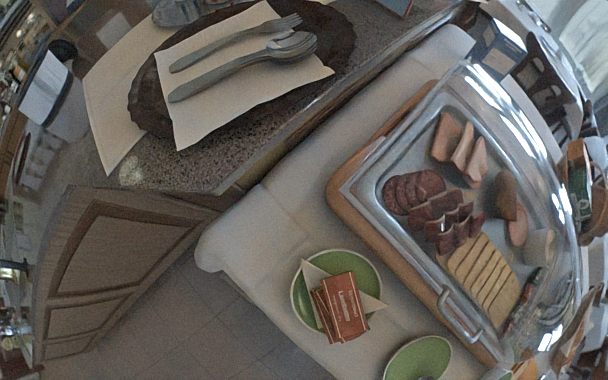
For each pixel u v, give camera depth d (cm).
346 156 38.5
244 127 24.0
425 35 44.5
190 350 93.2
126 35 30.5
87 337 63.1
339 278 29.3
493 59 34.7
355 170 32.7
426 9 29.6
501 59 33.2
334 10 26.5
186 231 84.9
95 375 75.4
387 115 40.3
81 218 33.0
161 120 23.4
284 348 94.2
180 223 75.6
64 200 24.1
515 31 65.8
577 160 22.4
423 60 43.9
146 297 100.6
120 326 94.5
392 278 33.2
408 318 31.3
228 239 35.5
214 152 23.4
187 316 98.5
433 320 30.8
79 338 55.4
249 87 24.5
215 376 89.1
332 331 28.9
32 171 24.6
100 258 46.5
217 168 22.9
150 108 24.2
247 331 96.8
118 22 33.3
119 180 23.0
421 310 31.5
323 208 36.4
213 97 24.3
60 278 32.8
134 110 23.3
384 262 31.4
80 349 59.7
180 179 22.8
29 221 21.7
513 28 65.7
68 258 34.1
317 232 35.6
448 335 29.6
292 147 40.1
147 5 33.5
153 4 33.2
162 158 23.5
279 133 24.2
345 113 40.6
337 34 25.8
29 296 16.4
